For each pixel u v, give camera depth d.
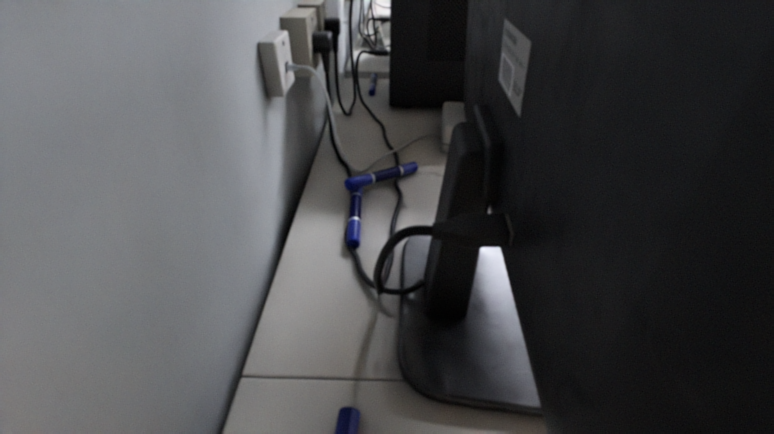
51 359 0.149
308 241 0.434
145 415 0.210
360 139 0.649
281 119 0.475
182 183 0.247
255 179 0.386
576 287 0.118
